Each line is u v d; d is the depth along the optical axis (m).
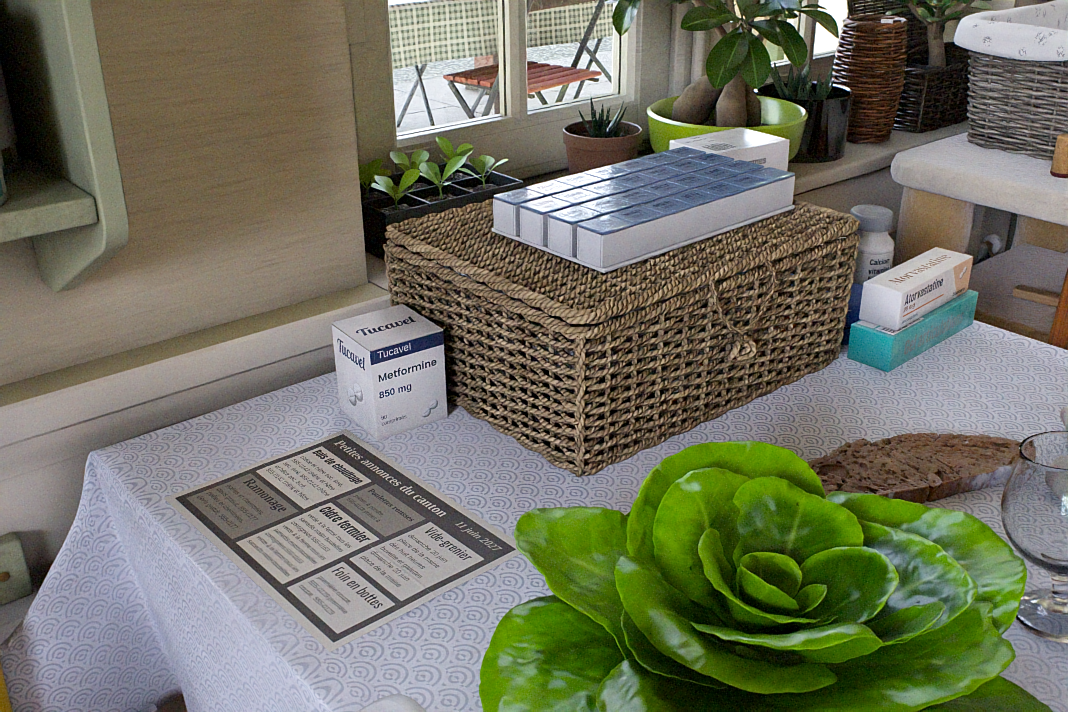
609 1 1.133
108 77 0.766
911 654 0.517
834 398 0.866
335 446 0.801
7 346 0.782
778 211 0.880
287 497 0.738
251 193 0.865
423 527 0.706
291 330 0.887
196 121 0.817
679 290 0.748
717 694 0.536
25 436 0.774
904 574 0.558
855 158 1.331
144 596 0.866
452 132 1.166
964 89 1.468
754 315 0.817
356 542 0.689
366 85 1.072
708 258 0.802
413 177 1.022
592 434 0.749
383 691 0.568
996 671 0.480
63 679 0.829
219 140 0.834
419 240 0.830
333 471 0.769
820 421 0.832
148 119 0.793
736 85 1.190
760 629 0.536
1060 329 0.985
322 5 0.852
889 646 0.532
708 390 0.813
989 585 0.542
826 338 0.894
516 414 0.793
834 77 1.399
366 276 0.964
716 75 1.072
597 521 0.617
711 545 0.551
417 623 0.619
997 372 0.906
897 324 0.903
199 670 0.729
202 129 0.822
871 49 1.339
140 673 0.886
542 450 0.781
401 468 0.773
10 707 0.796
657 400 0.777
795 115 1.244
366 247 1.035
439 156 1.157
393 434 0.816
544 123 1.236
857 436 0.811
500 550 0.682
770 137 1.079
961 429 0.819
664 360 0.766
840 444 0.800
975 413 0.842
